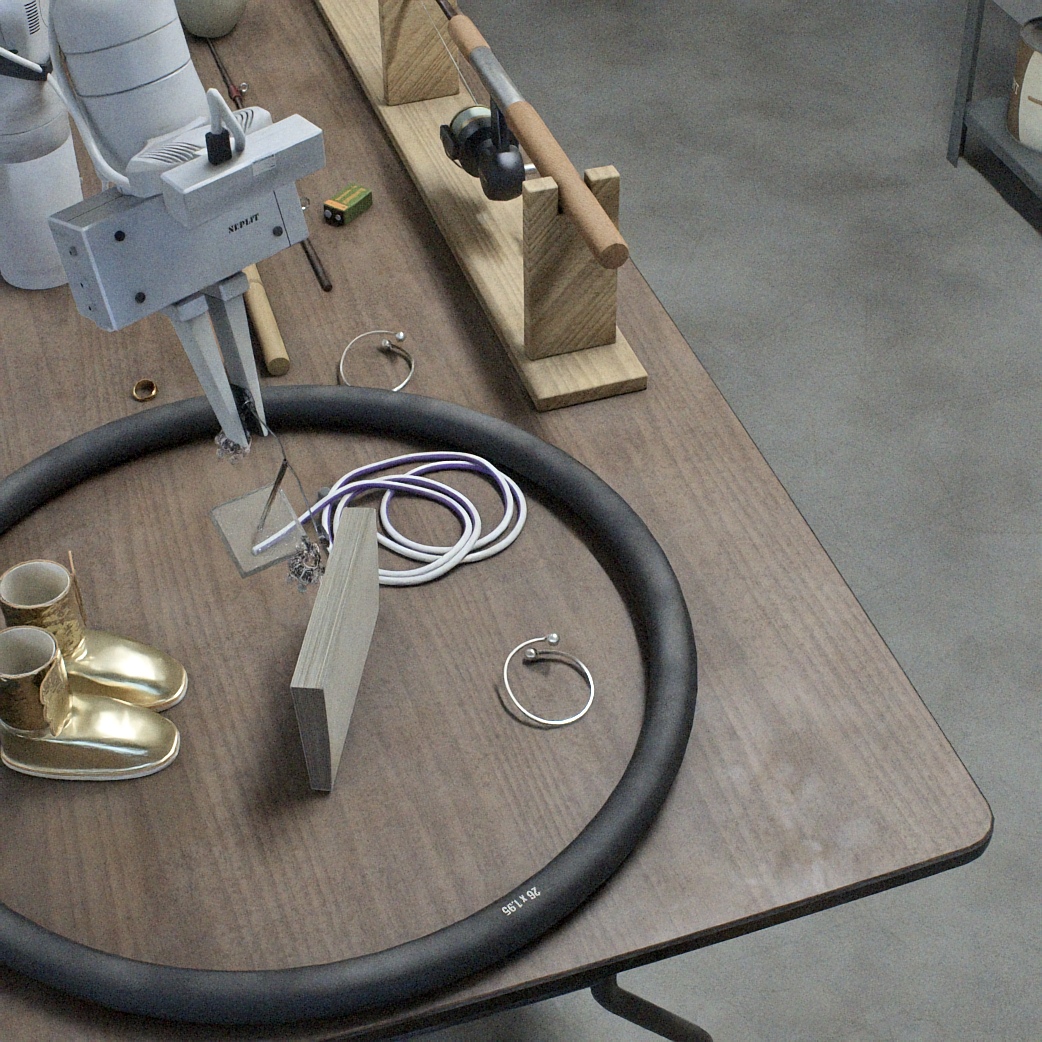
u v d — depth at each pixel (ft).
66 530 4.730
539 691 4.290
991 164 10.578
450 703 4.266
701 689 4.285
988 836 3.948
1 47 5.018
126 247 3.347
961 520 8.267
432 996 3.667
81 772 4.087
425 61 6.157
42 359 5.284
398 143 6.051
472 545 4.614
